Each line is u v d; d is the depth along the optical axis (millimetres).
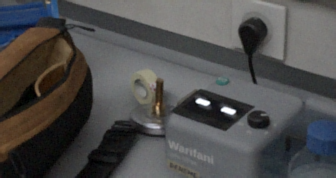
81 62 1140
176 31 1304
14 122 993
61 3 1511
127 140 1183
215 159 1070
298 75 1268
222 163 1066
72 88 1077
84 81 1132
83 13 1489
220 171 1075
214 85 1156
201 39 1280
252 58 1306
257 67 1308
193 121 1083
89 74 1172
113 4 1359
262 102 1114
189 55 1382
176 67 1400
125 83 1358
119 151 1162
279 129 1077
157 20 1317
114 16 1446
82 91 1131
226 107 1104
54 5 1300
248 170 1052
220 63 1350
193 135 1077
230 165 1059
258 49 1212
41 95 1021
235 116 1085
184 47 1381
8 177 1000
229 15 1228
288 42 1186
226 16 1232
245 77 1332
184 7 1272
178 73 1382
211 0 1235
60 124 1069
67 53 1180
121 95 1326
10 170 1000
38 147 1035
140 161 1169
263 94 1131
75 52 1118
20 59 1082
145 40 1427
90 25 1492
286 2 1158
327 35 1142
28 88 1151
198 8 1257
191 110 1101
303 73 1261
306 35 1163
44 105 1023
